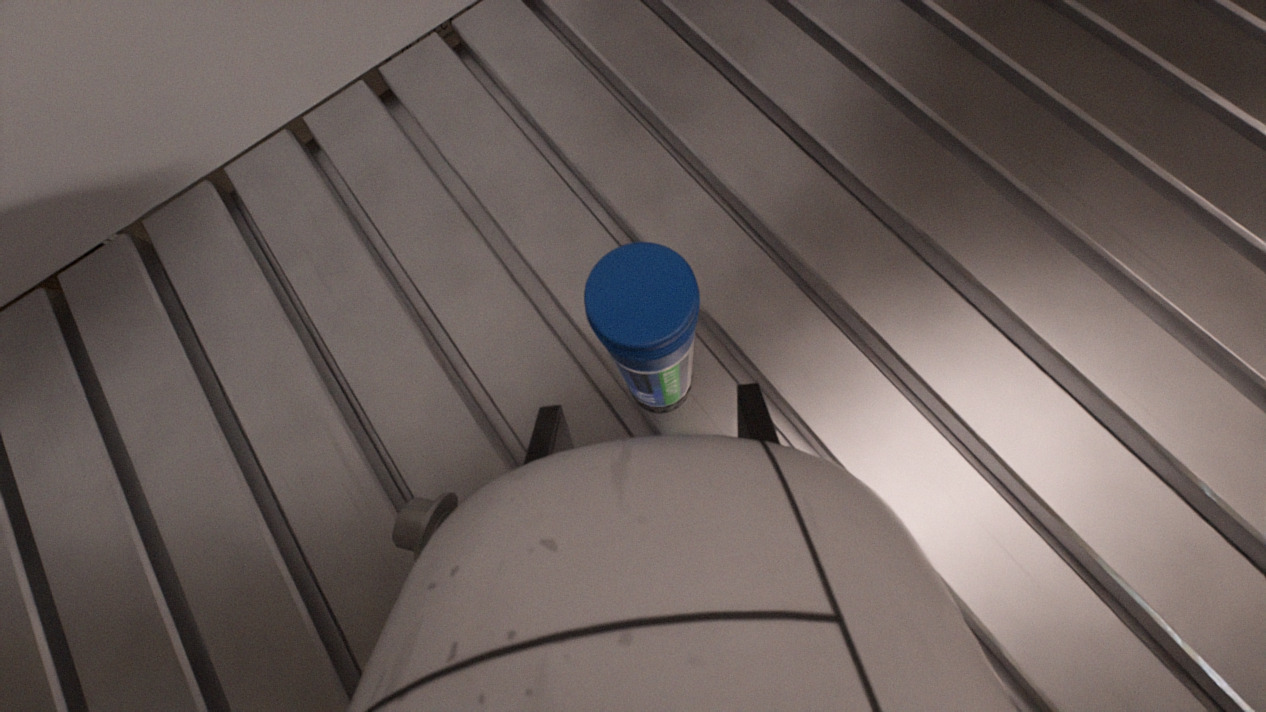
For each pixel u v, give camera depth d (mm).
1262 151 192
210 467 195
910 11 225
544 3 249
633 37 235
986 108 208
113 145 204
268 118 232
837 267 194
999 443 171
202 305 215
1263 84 200
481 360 197
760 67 224
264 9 200
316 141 237
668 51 231
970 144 205
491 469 184
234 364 206
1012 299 185
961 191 199
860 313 188
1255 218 185
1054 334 180
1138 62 213
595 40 237
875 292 190
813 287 203
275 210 226
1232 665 148
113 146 204
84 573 187
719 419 182
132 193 221
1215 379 171
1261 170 190
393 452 190
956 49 217
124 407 205
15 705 176
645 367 111
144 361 210
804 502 50
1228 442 165
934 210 197
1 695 178
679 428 182
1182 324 179
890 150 206
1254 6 210
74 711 177
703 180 224
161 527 190
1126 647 152
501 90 249
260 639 175
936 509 167
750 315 192
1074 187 195
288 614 177
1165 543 159
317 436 194
